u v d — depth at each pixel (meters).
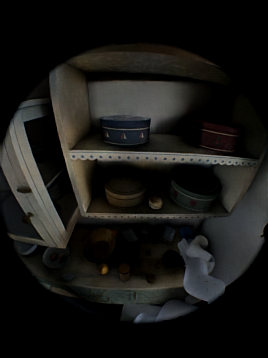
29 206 0.357
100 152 0.390
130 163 0.708
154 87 0.505
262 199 0.488
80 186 0.485
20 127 0.264
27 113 0.280
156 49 0.245
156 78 0.485
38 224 0.408
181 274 0.720
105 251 0.713
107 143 0.438
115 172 0.739
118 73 0.472
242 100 0.456
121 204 0.558
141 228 0.951
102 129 0.429
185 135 0.625
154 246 0.881
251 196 0.556
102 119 0.402
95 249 0.719
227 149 0.419
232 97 0.515
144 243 0.899
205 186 0.572
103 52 0.246
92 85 0.493
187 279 0.358
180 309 0.283
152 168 0.729
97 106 0.543
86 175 0.547
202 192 0.532
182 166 0.725
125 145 0.420
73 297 1.139
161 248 0.869
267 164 0.461
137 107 0.551
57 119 0.329
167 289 0.721
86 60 0.294
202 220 1.011
